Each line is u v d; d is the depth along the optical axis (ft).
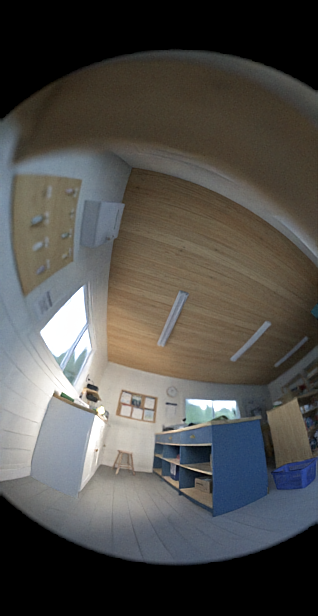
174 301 6.821
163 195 4.081
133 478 3.446
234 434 2.906
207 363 10.105
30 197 0.900
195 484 2.500
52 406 2.453
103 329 7.499
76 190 1.780
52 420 2.151
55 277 2.395
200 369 10.679
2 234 0.748
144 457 5.800
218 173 0.542
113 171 2.594
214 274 5.909
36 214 1.189
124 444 6.134
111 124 0.293
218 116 0.274
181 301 6.681
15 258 1.126
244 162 0.449
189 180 3.608
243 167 0.470
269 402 11.841
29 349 1.831
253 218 4.345
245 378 12.068
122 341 8.854
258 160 0.423
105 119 0.257
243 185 0.556
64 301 2.977
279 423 4.448
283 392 10.241
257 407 10.015
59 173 1.156
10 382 1.165
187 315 7.317
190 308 7.042
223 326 7.730
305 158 0.310
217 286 6.251
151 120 0.309
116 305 7.076
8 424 0.750
